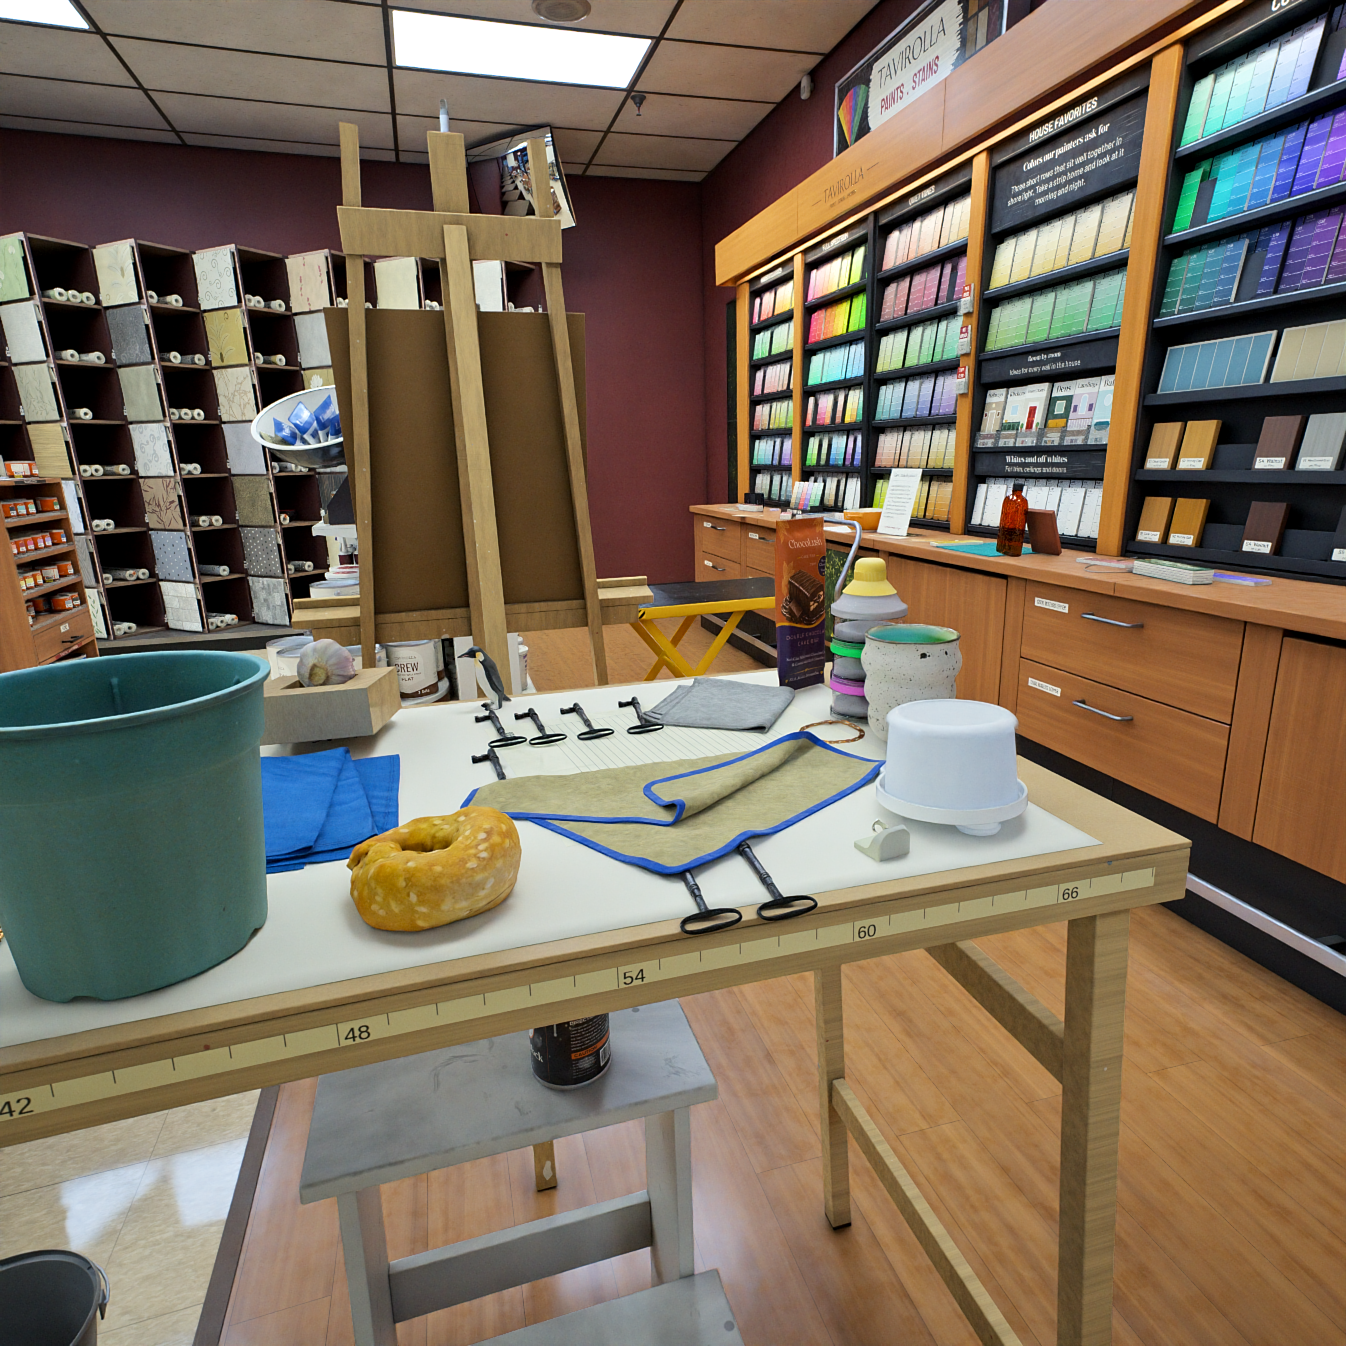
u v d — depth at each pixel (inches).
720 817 25.84
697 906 21.02
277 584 209.21
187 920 18.40
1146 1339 44.96
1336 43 75.27
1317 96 75.69
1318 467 78.44
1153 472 94.66
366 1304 33.65
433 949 19.56
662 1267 41.45
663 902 21.25
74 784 16.42
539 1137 33.18
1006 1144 56.76
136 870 17.48
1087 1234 27.76
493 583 51.66
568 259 240.50
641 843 24.18
